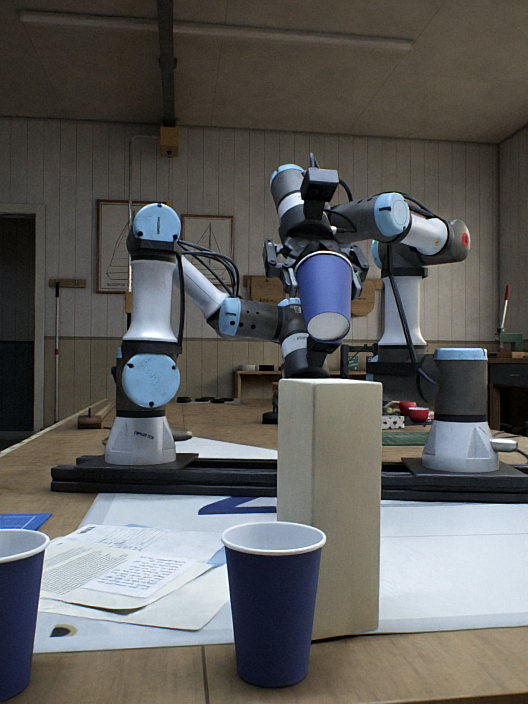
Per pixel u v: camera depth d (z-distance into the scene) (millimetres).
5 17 3700
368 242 5643
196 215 5412
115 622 539
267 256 827
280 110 5083
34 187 5250
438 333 5727
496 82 4535
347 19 3713
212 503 997
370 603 520
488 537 810
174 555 722
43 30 3850
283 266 817
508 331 5637
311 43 3882
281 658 433
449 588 625
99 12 3649
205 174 5447
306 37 3855
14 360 6604
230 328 1034
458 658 479
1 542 469
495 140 5729
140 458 1077
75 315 5288
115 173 5342
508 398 5628
